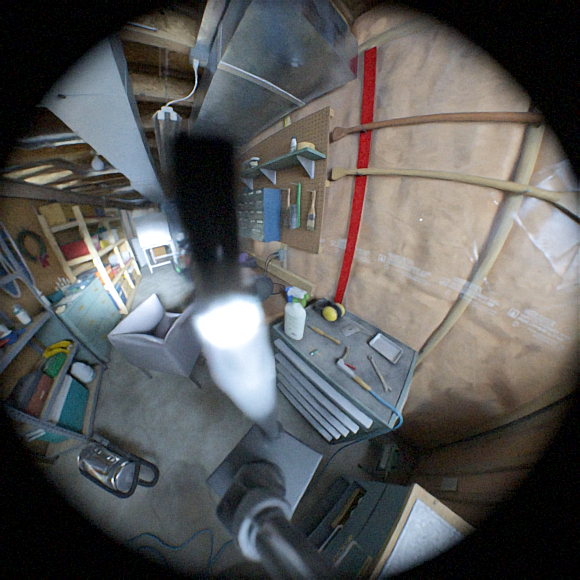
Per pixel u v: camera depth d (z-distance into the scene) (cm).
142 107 57.3
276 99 50.5
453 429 43.9
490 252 28.3
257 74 33.3
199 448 71.1
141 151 76.8
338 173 61.9
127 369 112.1
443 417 49.2
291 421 97.3
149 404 89.6
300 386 73.6
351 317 82.5
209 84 35.6
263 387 12.4
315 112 52.5
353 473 60.3
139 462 43.4
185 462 60.2
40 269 65.9
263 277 81.5
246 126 77.1
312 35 16.7
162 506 32.7
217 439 79.5
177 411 91.7
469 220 31.2
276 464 31.8
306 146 56.8
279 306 95.2
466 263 36.6
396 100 29.9
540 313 17.0
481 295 33.2
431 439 56.4
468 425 37.7
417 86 22.5
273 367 122.8
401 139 37.3
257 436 39.7
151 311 117.2
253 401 13.0
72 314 78.5
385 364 54.0
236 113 60.4
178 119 45.2
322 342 66.8
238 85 38.5
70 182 98.9
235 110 57.3
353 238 72.5
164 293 255.5
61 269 97.6
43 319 47.4
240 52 22.2
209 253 5.2
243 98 48.0
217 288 6.0
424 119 26.5
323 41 18.3
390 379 47.5
